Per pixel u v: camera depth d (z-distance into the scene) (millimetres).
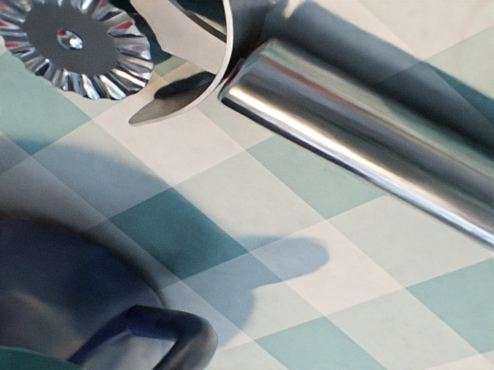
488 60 294
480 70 297
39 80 359
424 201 300
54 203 394
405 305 362
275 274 375
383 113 298
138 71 320
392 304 364
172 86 340
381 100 300
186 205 370
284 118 300
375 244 350
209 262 384
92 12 312
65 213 396
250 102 300
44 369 128
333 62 313
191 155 355
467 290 348
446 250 341
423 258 346
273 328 393
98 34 317
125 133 360
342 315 376
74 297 373
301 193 348
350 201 343
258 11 298
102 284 382
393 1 294
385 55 305
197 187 363
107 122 360
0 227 394
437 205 299
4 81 365
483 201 295
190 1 318
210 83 326
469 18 289
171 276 396
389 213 340
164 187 369
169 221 378
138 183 372
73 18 317
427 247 343
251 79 298
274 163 344
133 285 390
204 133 347
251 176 351
